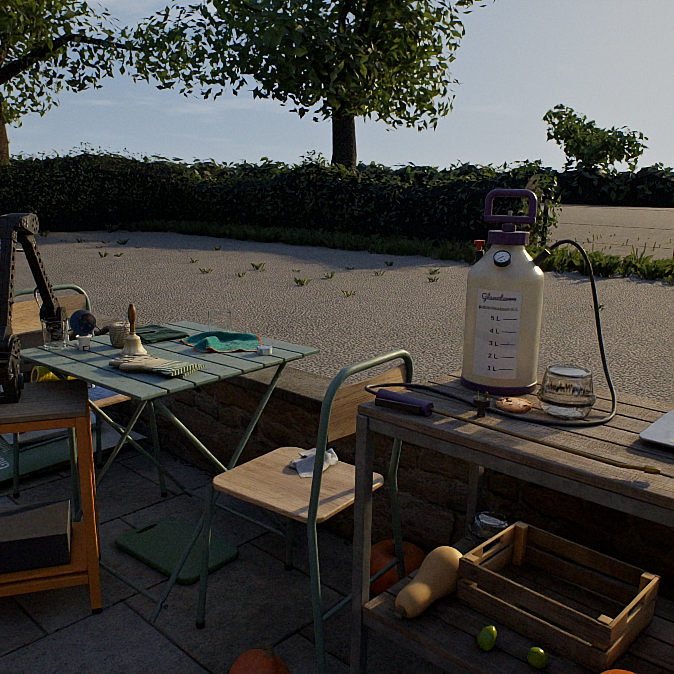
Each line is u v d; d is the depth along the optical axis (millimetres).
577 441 1240
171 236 16739
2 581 1827
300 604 2006
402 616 1480
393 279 9416
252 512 2578
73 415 1786
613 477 1083
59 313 2274
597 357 5155
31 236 2038
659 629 1437
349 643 1834
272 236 15202
